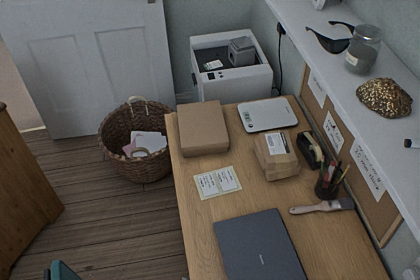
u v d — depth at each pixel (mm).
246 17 2181
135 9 1880
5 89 2949
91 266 1855
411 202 583
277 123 1444
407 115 724
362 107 747
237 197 1235
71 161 2361
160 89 2291
